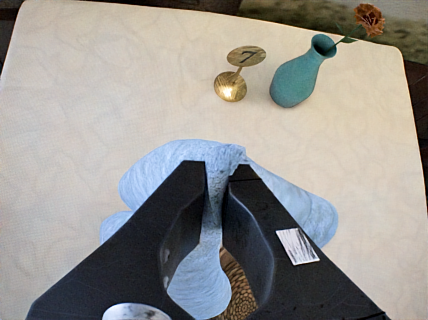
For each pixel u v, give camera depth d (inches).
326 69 27.10
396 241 24.27
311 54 20.32
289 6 30.01
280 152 24.32
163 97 23.76
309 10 30.36
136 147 22.48
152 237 4.22
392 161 26.04
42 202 20.40
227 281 15.45
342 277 3.88
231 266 21.40
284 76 22.72
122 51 24.12
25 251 19.43
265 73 25.84
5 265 18.93
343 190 24.50
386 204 24.92
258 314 3.42
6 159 20.50
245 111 24.65
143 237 4.20
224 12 31.11
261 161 23.87
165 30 25.17
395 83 28.10
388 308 22.76
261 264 4.49
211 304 13.23
